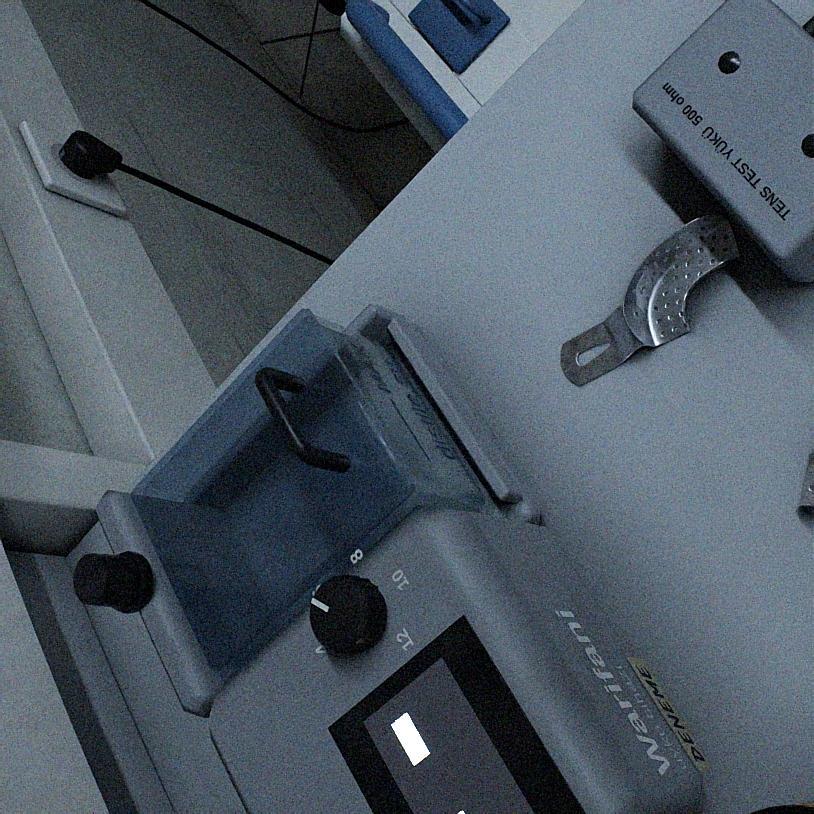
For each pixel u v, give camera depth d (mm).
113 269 863
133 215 1084
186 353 857
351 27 1007
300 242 1375
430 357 503
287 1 1933
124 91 1301
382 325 505
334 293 570
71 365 791
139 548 489
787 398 432
